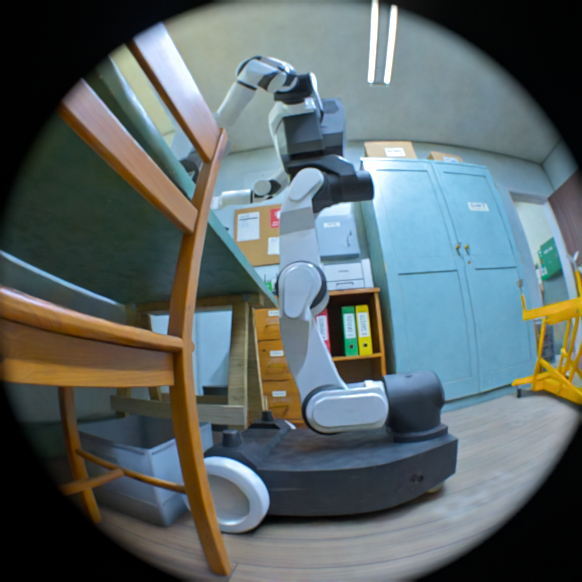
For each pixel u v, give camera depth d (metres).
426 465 0.510
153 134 0.336
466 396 1.499
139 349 0.292
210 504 0.322
